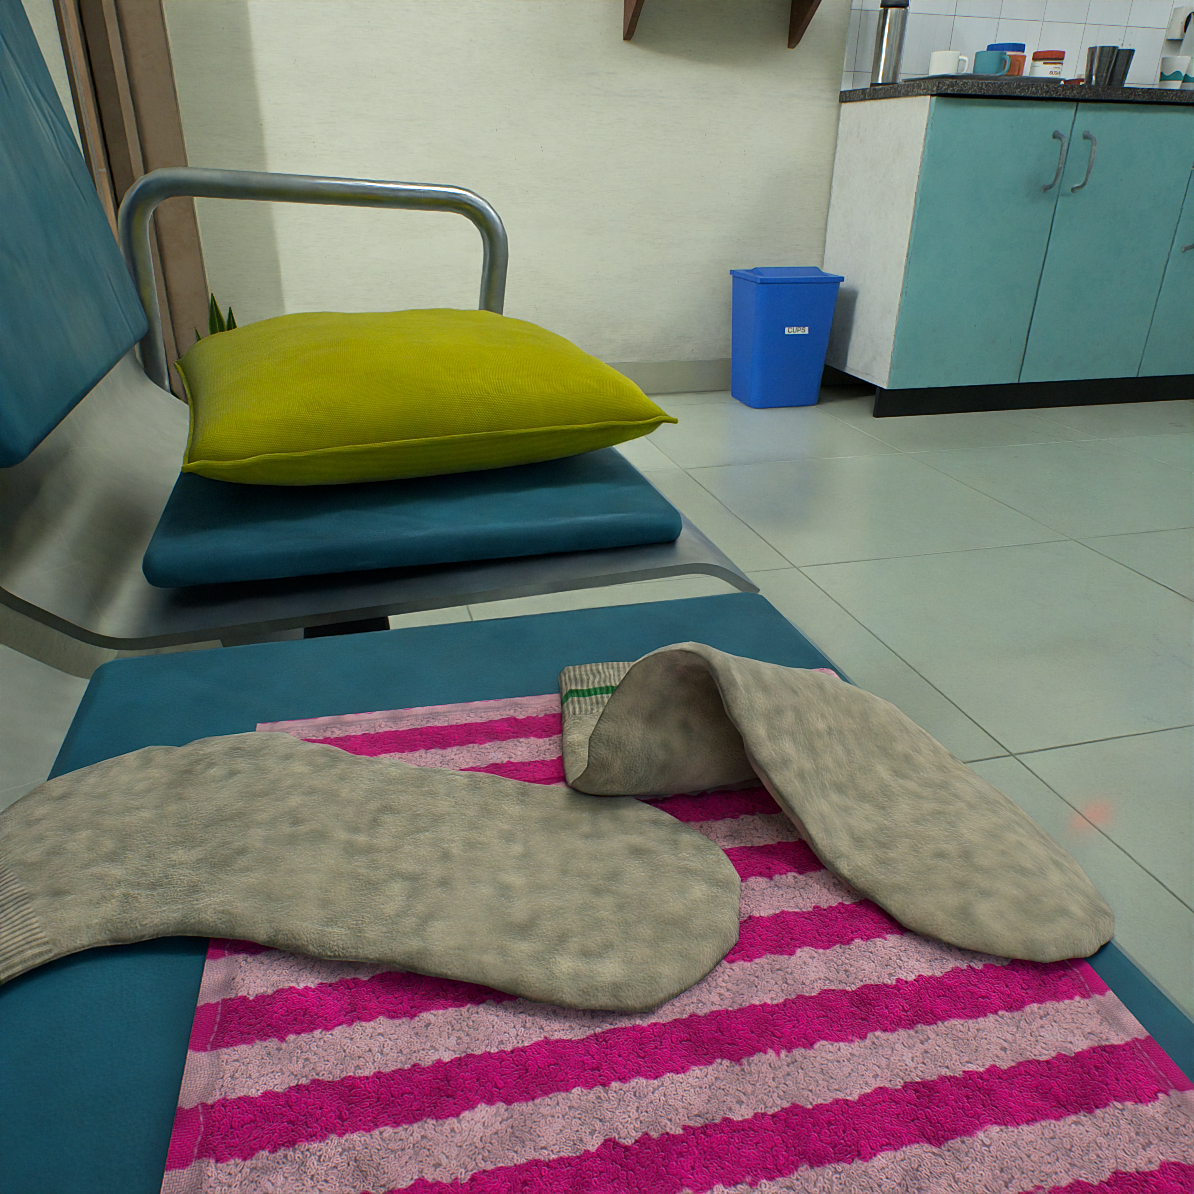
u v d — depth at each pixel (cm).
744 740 31.8
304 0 223.9
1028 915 28.0
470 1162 21.7
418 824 31.5
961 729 119.7
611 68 247.8
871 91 249.5
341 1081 23.5
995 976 26.9
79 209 75.8
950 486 210.0
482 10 234.4
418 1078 23.6
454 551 59.8
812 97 264.7
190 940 28.1
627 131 255.5
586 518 62.0
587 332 276.2
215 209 237.4
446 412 63.1
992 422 262.8
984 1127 22.7
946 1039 24.9
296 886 28.7
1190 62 248.0
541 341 71.5
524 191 255.1
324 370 62.6
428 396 62.5
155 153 216.4
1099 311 264.1
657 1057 24.3
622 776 32.3
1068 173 243.7
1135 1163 21.9
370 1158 21.7
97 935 27.5
